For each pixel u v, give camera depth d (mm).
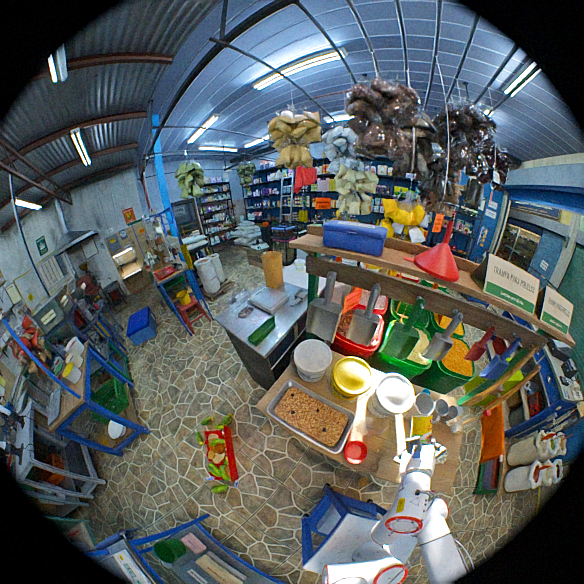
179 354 1620
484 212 1476
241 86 862
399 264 278
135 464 427
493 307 1688
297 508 423
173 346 1720
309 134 730
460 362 556
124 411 754
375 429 443
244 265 3828
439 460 216
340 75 674
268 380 974
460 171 670
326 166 2973
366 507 294
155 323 2070
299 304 938
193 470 599
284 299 931
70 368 338
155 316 2246
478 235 1797
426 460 150
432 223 2476
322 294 1087
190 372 1425
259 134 2500
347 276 479
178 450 714
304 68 595
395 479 236
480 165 256
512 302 119
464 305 269
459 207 1694
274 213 5064
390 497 353
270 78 753
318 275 549
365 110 381
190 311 2104
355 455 369
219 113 1378
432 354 359
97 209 1643
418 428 270
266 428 998
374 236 290
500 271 141
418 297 357
